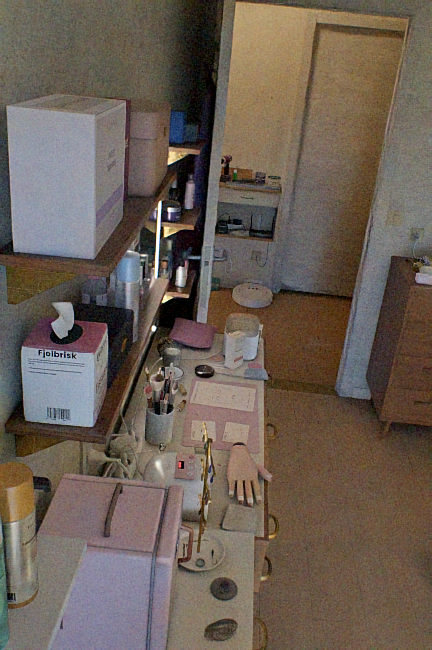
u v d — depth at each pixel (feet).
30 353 2.774
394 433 10.900
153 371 7.075
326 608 7.297
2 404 2.850
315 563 7.928
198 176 8.204
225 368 7.300
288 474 9.553
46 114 2.350
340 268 16.563
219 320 14.677
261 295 15.705
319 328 14.804
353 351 11.497
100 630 3.433
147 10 5.259
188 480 4.957
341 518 8.752
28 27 2.656
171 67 7.051
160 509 3.547
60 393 2.856
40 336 2.867
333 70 14.563
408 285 9.405
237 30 14.161
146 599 3.319
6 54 2.459
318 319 15.306
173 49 7.050
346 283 16.728
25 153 2.413
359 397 11.894
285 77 14.509
